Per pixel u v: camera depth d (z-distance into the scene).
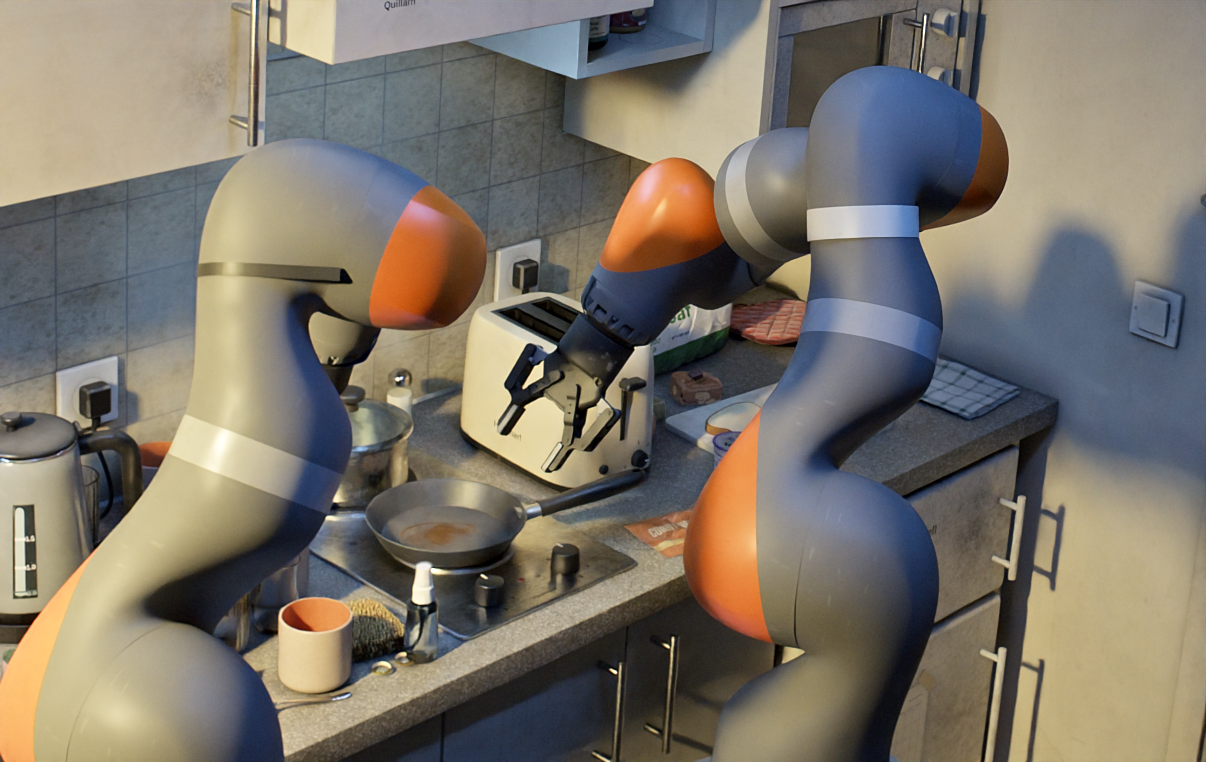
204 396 1.754
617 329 2.488
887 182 2.167
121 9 2.310
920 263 2.179
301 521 1.753
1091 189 3.367
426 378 3.216
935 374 3.484
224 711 1.682
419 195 1.817
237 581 1.767
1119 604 3.448
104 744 1.650
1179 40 3.234
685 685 2.919
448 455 3.056
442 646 2.578
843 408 2.122
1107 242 3.363
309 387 1.769
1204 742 3.388
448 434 3.119
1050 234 3.425
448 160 3.150
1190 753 3.389
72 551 2.507
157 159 2.391
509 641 2.605
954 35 3.359
